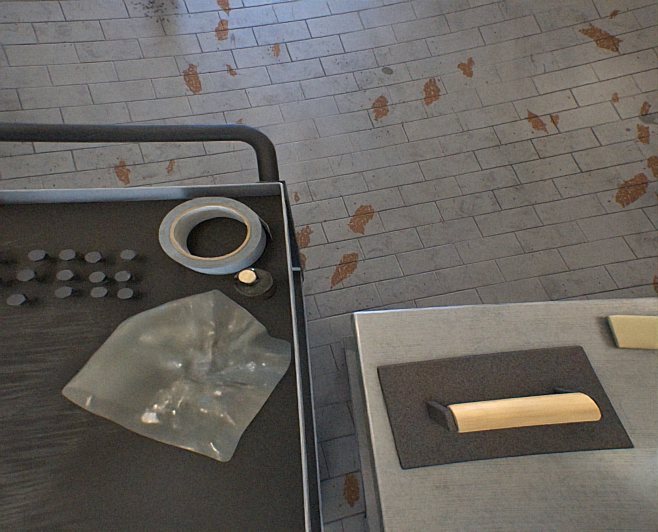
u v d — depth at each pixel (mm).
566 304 470
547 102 1569
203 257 506
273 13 1661
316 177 1451
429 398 427
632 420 436
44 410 450
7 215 516
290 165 1463
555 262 1374
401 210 1419
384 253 1367
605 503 414
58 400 453
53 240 507
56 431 445
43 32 1587
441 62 1616
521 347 453
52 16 1609
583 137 1526
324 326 1283
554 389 432
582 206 1441
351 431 1194
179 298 489
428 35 1651
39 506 427
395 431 417
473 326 459
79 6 1628
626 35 1657
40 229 511
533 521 407
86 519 424
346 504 1144
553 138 1523
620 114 1556
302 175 1452
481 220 1415
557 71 1610
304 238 1376
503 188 1456
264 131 1504
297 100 1549
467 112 1552
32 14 1607
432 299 1321
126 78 1548
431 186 1452
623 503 415
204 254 507
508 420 368
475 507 408
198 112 1518
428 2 1695
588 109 1562
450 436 418
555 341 457
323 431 1192
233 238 515
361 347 447
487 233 1400
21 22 1595
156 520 424
